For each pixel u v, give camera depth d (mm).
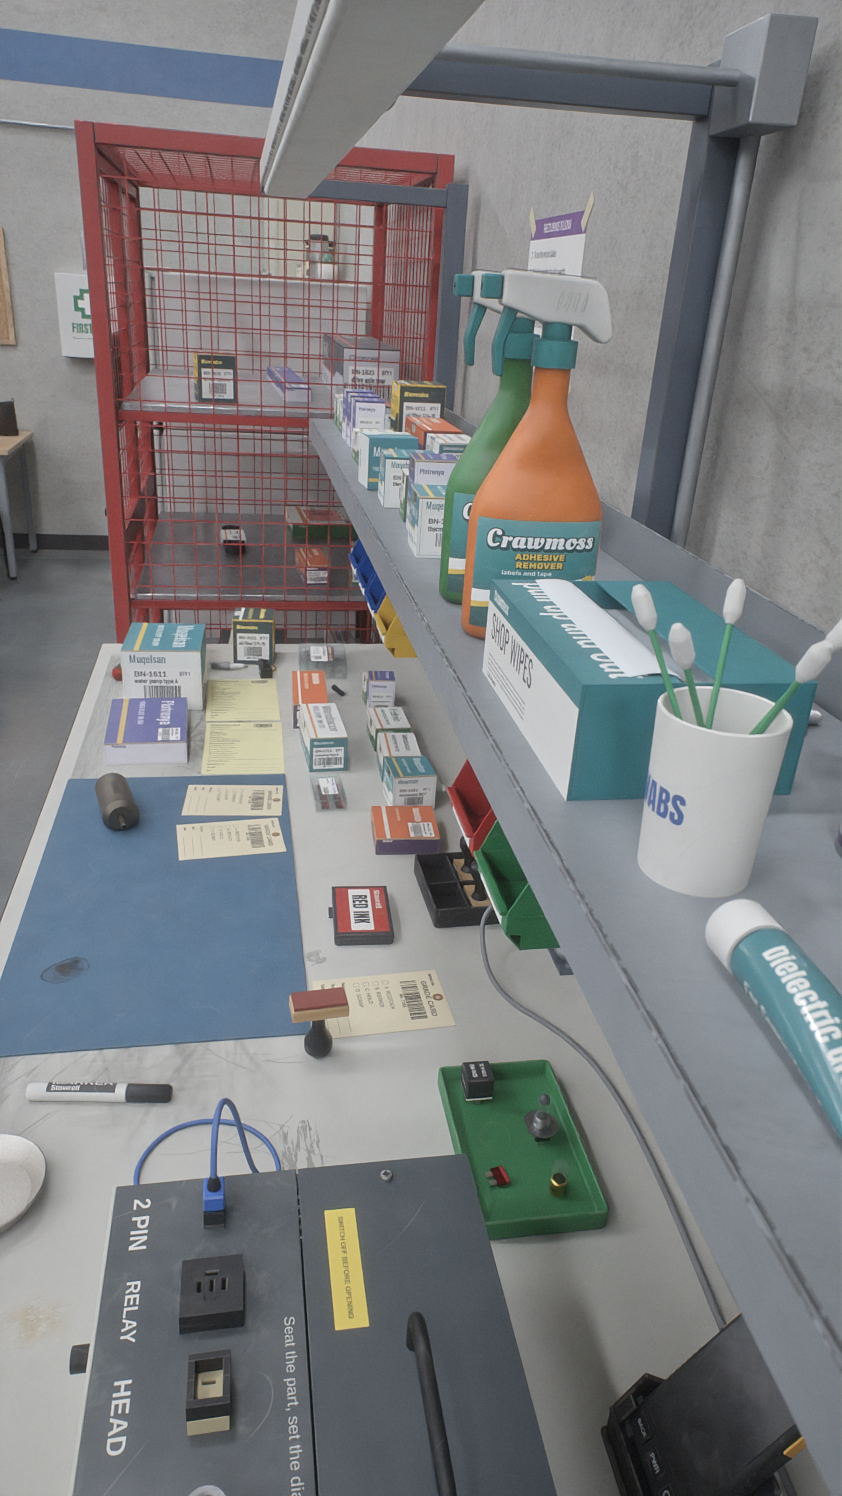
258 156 1939
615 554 1075
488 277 697
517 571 767
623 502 1229
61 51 5362
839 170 792
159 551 2659
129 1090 981
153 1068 1031
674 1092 358
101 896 1304
